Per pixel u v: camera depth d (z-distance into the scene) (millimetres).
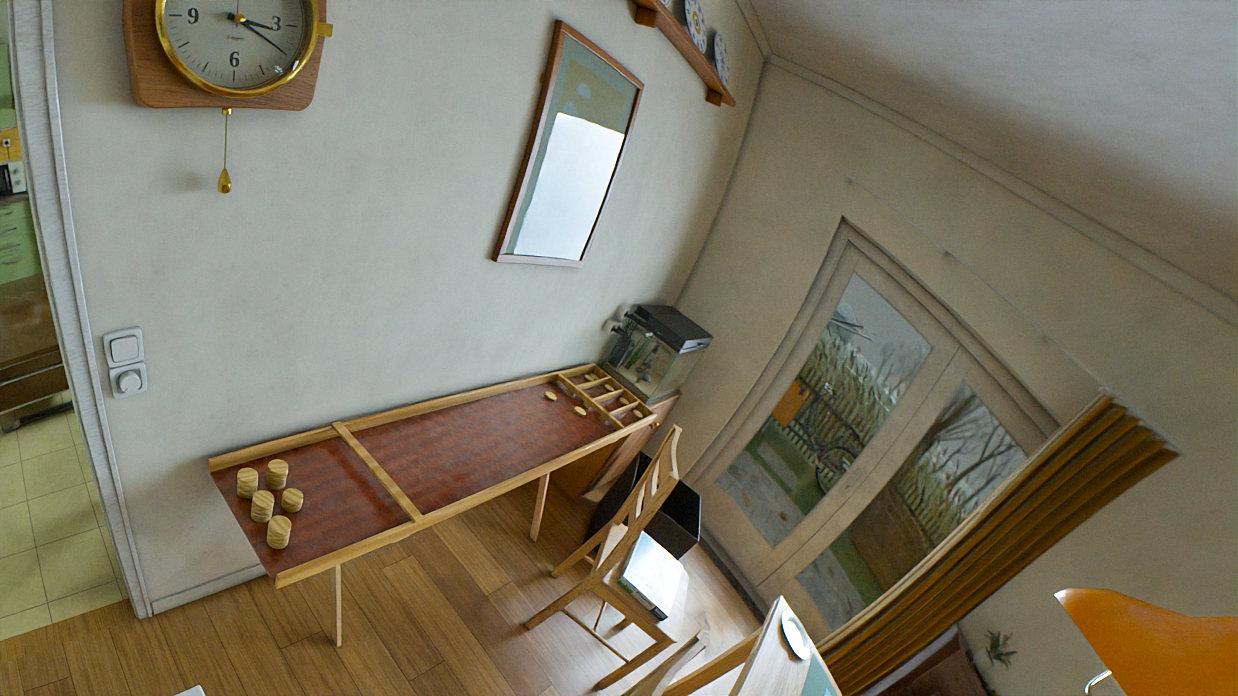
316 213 816
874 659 833
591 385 1680
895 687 647
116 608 1739
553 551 2006
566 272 1254
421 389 1411
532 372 1643
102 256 720
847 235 685
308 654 1653
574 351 1672
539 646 1676
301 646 1673
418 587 1856
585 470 2107
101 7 400
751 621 1710
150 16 410
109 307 801
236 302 910
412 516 1083
